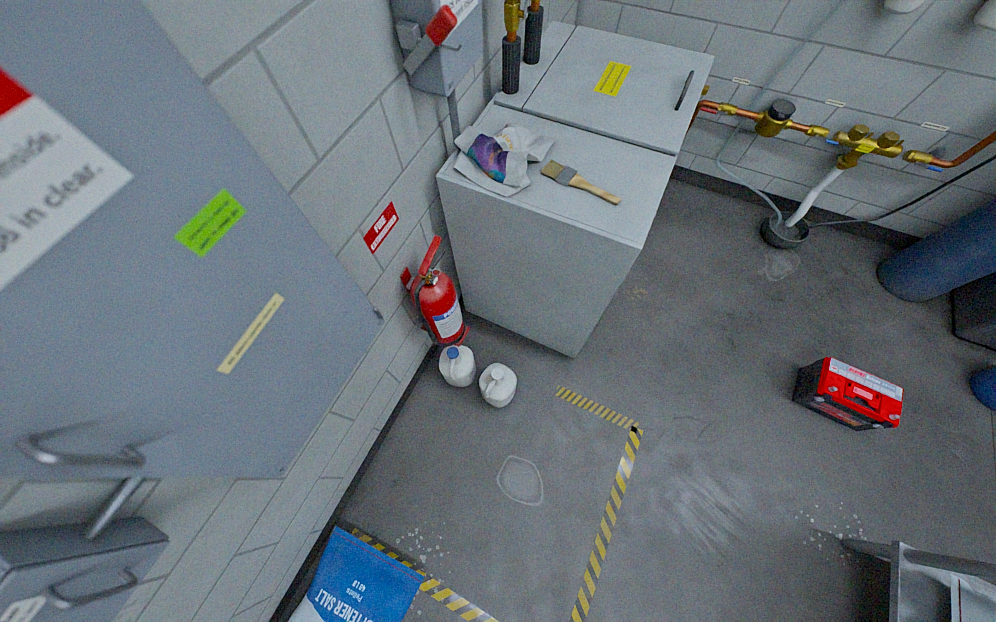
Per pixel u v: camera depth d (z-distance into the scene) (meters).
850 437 1.524
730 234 1.986
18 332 0.302
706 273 1.888
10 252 0.279
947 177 1.563
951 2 1.179
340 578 1.289
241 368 0.536
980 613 1.025
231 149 0.399
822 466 1.481
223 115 0.378
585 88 1.092
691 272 1.894
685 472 1.493
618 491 1.473
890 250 1.902
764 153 1.819
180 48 0.423
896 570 1.143
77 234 0.311
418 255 1.191
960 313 1.690
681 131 0.997
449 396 1.667
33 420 0.335
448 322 1.242
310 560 1.382
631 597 1.324
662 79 1.095
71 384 0.350
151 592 0.715
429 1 0.636
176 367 0.442
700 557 1.367
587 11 1.660
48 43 0.257
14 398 0.316
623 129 1.010
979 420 1.531
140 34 0.298
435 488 1.505
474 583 1.361
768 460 1.499
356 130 0.724
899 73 1.368
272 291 0.531
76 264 0.318
